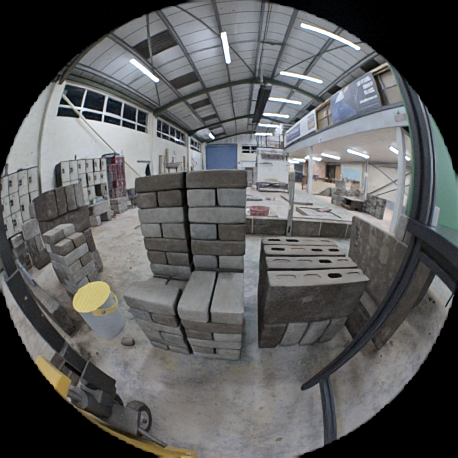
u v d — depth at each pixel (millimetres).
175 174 517
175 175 518
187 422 251
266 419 267
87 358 384
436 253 69
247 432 214
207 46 2535
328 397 211
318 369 450
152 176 523
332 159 8363
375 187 5410
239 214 552
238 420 276
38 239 900
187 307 443
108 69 1786
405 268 142
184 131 10890
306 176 7034
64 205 722
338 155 6448
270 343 599
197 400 364
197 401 359
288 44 2244
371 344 453
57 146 1810
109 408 126
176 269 669
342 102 2579
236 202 536
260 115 9032
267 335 572
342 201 4099
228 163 18229
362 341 201
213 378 477
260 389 416
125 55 1597
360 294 459
